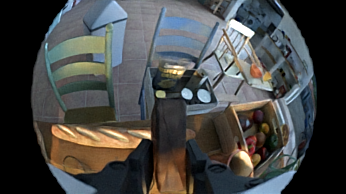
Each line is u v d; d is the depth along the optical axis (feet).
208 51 7.115
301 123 9.822
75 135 0.881
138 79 4.616
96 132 0.975
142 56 5.249
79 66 1.462
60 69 1.273
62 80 3.430
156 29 2.072
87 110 2.096
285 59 5.952
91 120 2.043
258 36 17.746
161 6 9.052
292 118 8.215
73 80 3.647
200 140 1.450
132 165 0.187
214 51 3.823
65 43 1.048
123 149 1.134
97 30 2.599
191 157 0.210
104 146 1.010
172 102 0.258
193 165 0.193
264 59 9.101
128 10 7.242
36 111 2.140
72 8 6.306
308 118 12.165
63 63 3.735
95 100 3.675
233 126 1.307
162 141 0.238
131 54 5.121
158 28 2.055
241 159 0.972
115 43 3.605
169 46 6.154
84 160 0.907
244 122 1.422
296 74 5.393
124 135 1.061
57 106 2.940
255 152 1.609
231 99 4.156
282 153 1.735
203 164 0.189
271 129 1.735
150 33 6.293
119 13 2.711
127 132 1.096
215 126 1.594
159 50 5.768
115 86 4.172
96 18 2.271
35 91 2.360
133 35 5.815
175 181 0.223
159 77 2.439
